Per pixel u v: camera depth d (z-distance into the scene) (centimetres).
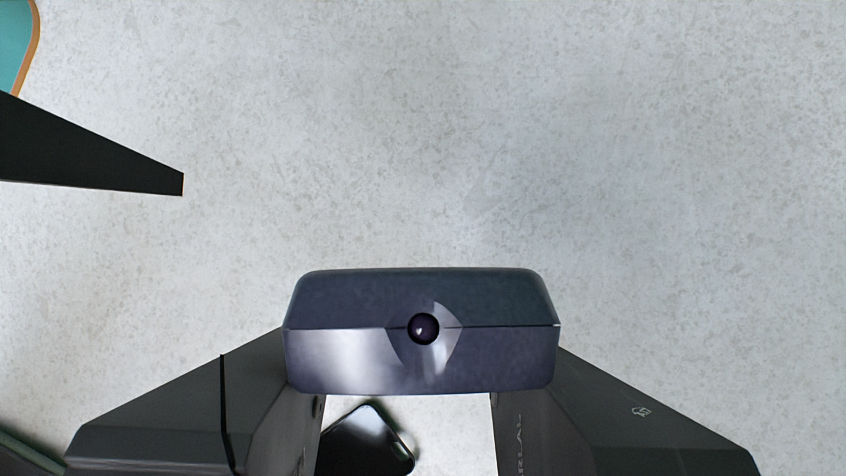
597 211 38.3
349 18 40.5
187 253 43.6
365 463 40.4
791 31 35.6
